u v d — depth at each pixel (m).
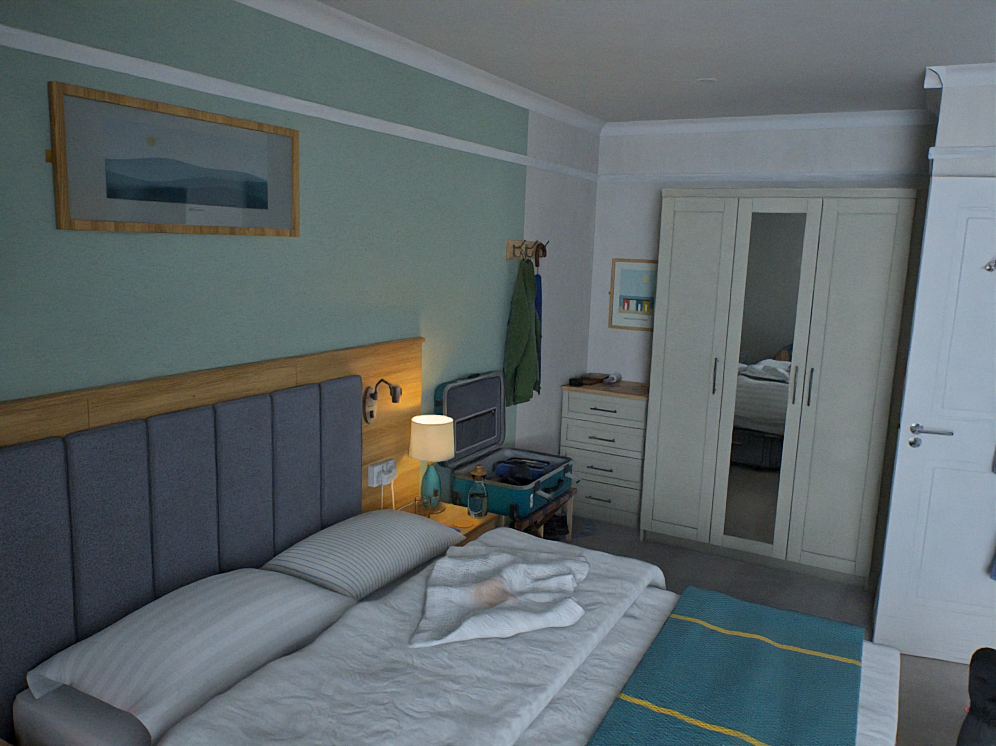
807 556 4.137
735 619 2.259
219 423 2.416
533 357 4.097
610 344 5.174
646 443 4.491
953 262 3.121
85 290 2.060
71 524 2.025
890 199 3.731
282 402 2.640
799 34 2.773
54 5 1.906
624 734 1.700
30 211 1.911
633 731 1.713
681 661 2.008
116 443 2.102
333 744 1.568
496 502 3.503
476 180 3.740
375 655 1.915
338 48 2.801
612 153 4.996
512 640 2.005
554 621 2.029
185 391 2.336
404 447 3.393
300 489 2.774
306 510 2.814
